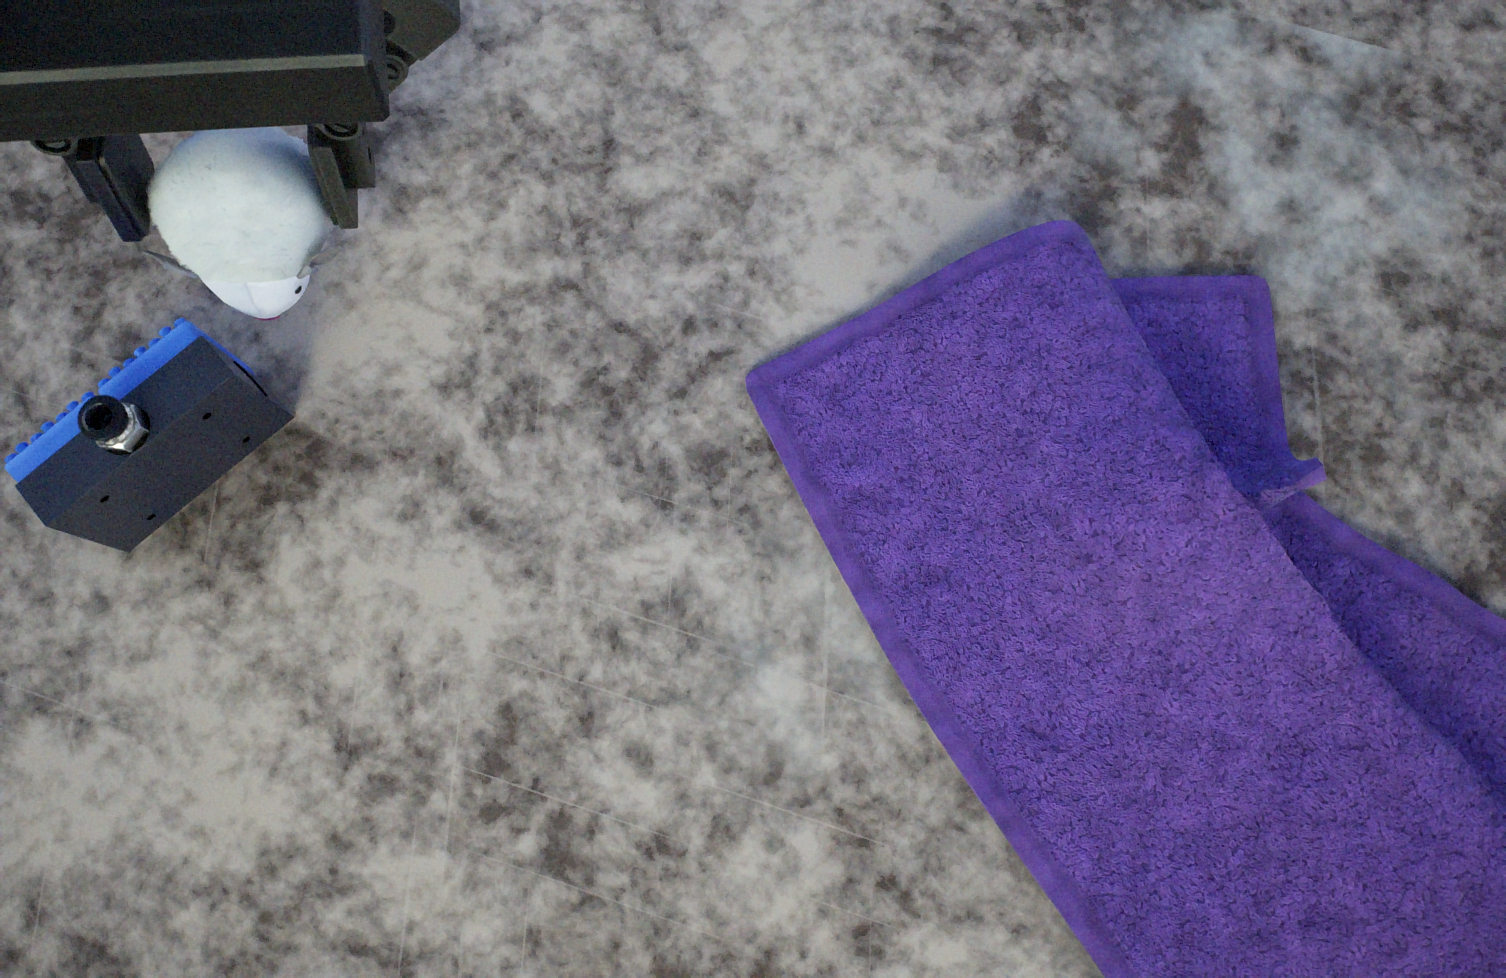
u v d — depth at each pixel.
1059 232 0.400
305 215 0.358
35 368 0.415
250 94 0.233
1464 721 0.378
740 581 0.395
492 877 0.374
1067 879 0.368
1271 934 0.361
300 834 0.377
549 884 0.373
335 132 0.333
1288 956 0.360
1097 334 0.383
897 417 0.403
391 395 0.411
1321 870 0.358
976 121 0.434
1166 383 0.373
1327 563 0.390
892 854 0.374
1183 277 0.414
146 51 0.221
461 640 0.391
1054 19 0.443
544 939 0.369
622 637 0.391
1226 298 0.412
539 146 0.433
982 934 0.368
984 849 0.374
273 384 0.412
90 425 0.344
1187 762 0.370
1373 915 0.354
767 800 0.378
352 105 0.242
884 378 0.406
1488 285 0.417
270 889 0.374
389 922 0.371
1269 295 0.412
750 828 0.376
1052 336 0.388
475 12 0.446
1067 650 0.378
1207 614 0.364
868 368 0.407
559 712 0.385
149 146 0.434
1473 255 0.420
